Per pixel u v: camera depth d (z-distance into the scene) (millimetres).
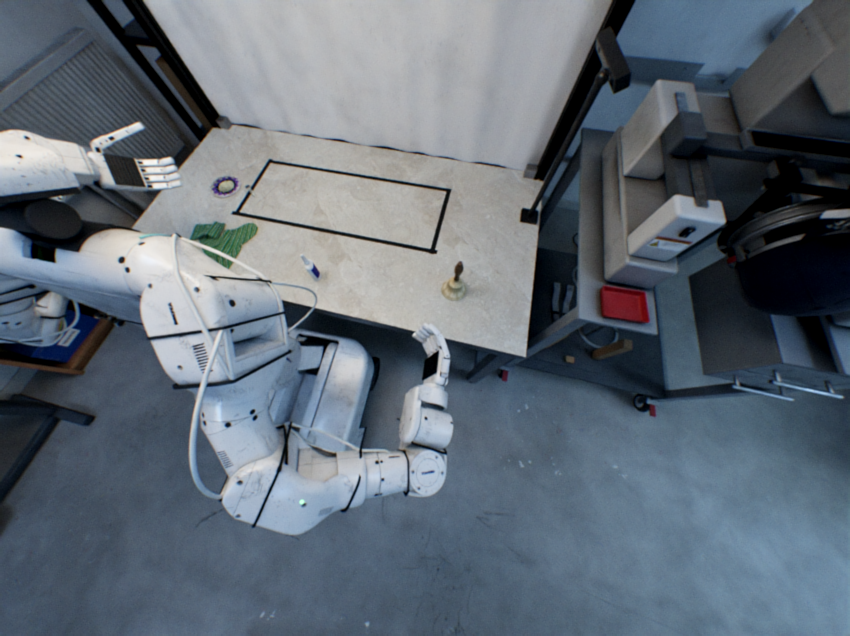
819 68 502
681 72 1119
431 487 495
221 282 337
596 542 1192
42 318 583
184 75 984
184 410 1438
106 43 1531
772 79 578
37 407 1337
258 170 1063
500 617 1104
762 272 548
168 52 922
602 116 1366
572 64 723
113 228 367
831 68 483
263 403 392
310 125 1090
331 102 991
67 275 349
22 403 1338
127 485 1309
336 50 828
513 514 1237
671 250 577
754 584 1129
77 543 1225
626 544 1188
